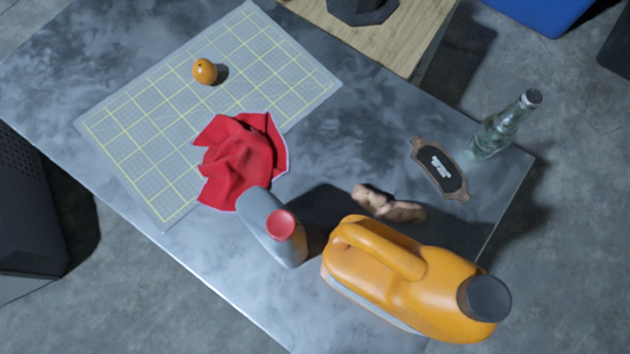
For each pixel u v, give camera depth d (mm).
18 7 1761
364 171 699
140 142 712
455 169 693
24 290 1300
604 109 1611
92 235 1417
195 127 723
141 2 823
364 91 755
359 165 703
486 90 1637
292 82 757
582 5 1520
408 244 464
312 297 626
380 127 729
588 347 1306
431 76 1657
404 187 690
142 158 701
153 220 663
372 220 488
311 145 716
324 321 614
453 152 713
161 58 776
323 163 704
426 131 727
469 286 344
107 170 696
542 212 1461
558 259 1403
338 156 709
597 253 1412
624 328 1327
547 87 1644
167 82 755
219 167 664
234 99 743
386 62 982
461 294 352
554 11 1608
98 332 1308
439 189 685
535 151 1545
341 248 462
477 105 1612
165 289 1356
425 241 658
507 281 1376
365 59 780
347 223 421
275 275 637
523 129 1577
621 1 1803
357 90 756
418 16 1031
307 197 682
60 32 795
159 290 1355
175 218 665
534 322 1331
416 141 711
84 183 687
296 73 764
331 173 698
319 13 1031
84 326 1314
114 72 764
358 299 541
